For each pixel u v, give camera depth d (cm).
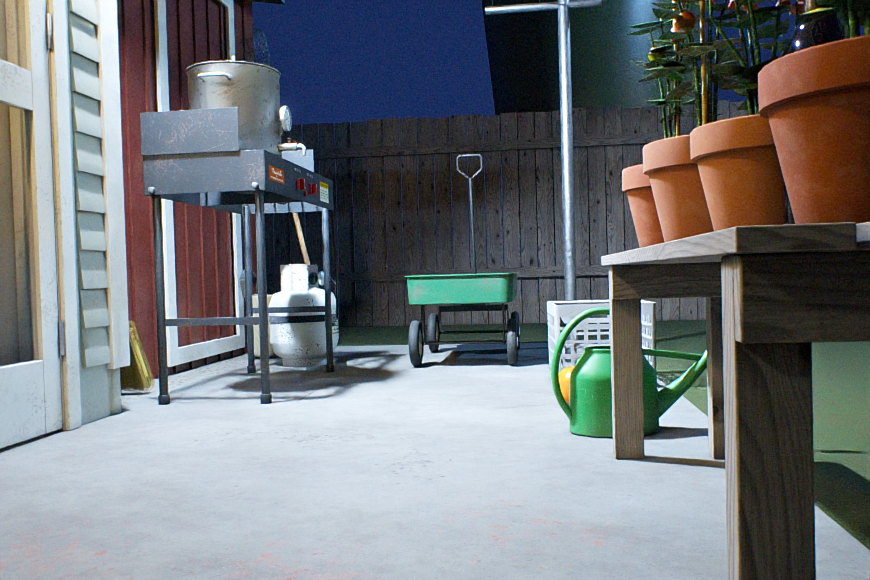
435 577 98.5
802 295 58.5
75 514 130.1
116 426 209.4
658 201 122.4
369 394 253.3
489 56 999.9
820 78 58.9
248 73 246.0
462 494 135.3
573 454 162.4
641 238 150.4
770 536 61.2
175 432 198.6
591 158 654.9
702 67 120.6
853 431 201.6
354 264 684.0
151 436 194.4
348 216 682.5
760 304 58.9
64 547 113.8
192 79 248.5
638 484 138.3
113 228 227.2
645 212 147.3
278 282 684.6
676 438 174.8
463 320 671.7
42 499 139.8
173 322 244.3
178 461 166.4
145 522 124.6
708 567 99.2
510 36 960.1
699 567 99.3
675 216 119.0
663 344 446.5
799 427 60.7
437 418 207.5
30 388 191.3
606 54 899.5
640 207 148.1
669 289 153.0
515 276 348.3
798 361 60.6
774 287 58.7
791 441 60.8
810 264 58.4
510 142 656.5
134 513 129.7
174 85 334.7
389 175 676.6
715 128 88.8
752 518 61.3
